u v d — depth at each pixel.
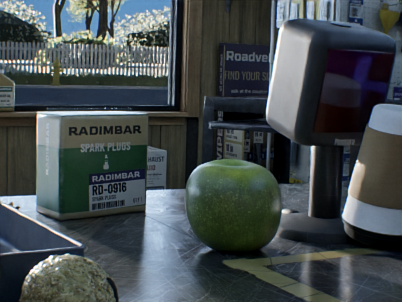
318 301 0.428
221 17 4.371
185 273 0.487
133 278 0.471
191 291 0.446
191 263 0.514
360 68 0.584
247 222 0.526
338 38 0.569
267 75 4.510
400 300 0.432
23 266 0.392
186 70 4.306
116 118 0.675
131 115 0.687
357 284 0.467
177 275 0.482
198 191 0.535
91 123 0.659
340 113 0.591
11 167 3.909
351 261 0.528
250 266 0.508
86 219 0.659
